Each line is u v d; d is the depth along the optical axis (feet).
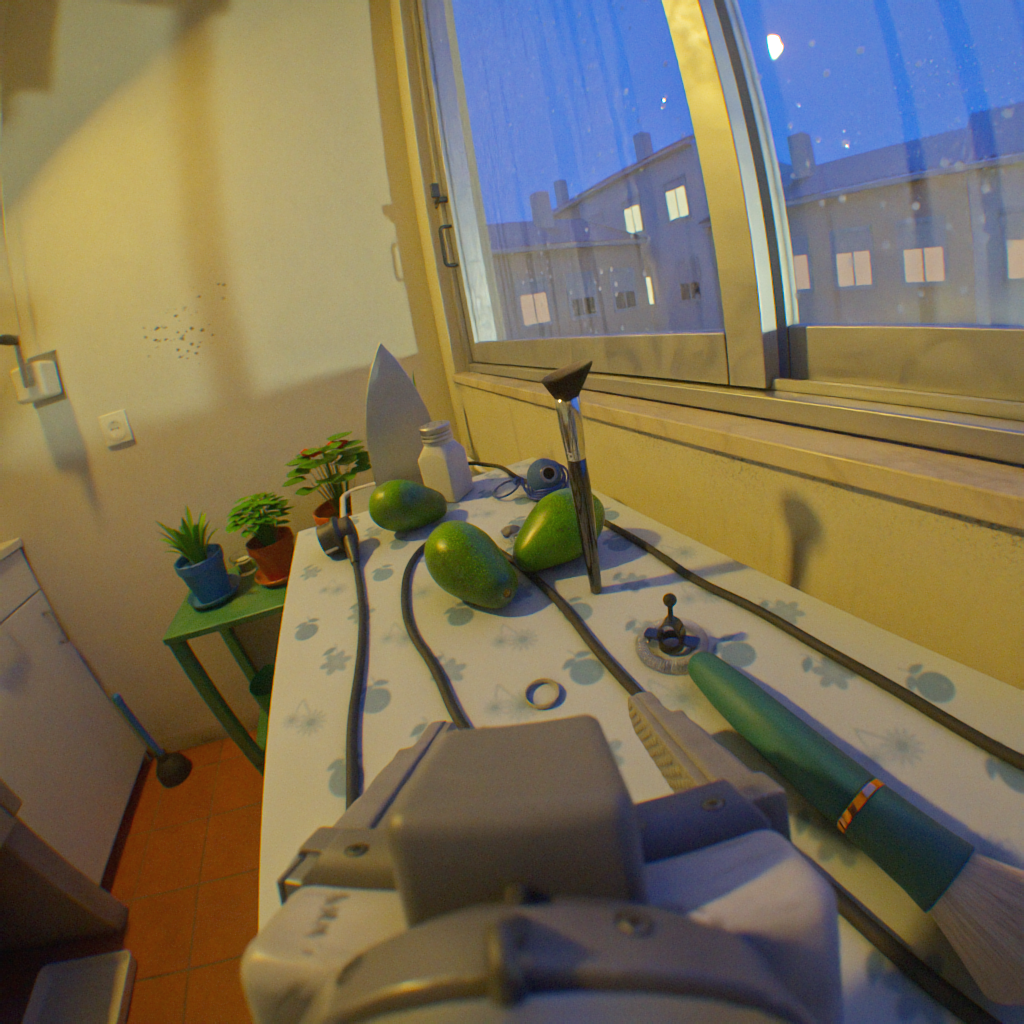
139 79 2.097
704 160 1.039
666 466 1.348
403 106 3.221
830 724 0.475
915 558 0.653
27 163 1.744
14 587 1.807
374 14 2.960
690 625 0.776
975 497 0.510
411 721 0.634
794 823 0.353
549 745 0.181
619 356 1.666
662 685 0.649
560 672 0.725
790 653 0.639
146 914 1.214
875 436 0.784
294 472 2.694
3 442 1.922
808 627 0.684
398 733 0.606
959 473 0.560
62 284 2.097
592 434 1.730
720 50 0.887
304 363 3.240
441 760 0.170
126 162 2.211
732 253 1.063
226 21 2.339
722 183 1.015
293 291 3.116
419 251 3.595
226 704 2.303
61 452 2.219
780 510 0.964
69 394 2.229
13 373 1.806
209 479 2.918
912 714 0.432
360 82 3.057
